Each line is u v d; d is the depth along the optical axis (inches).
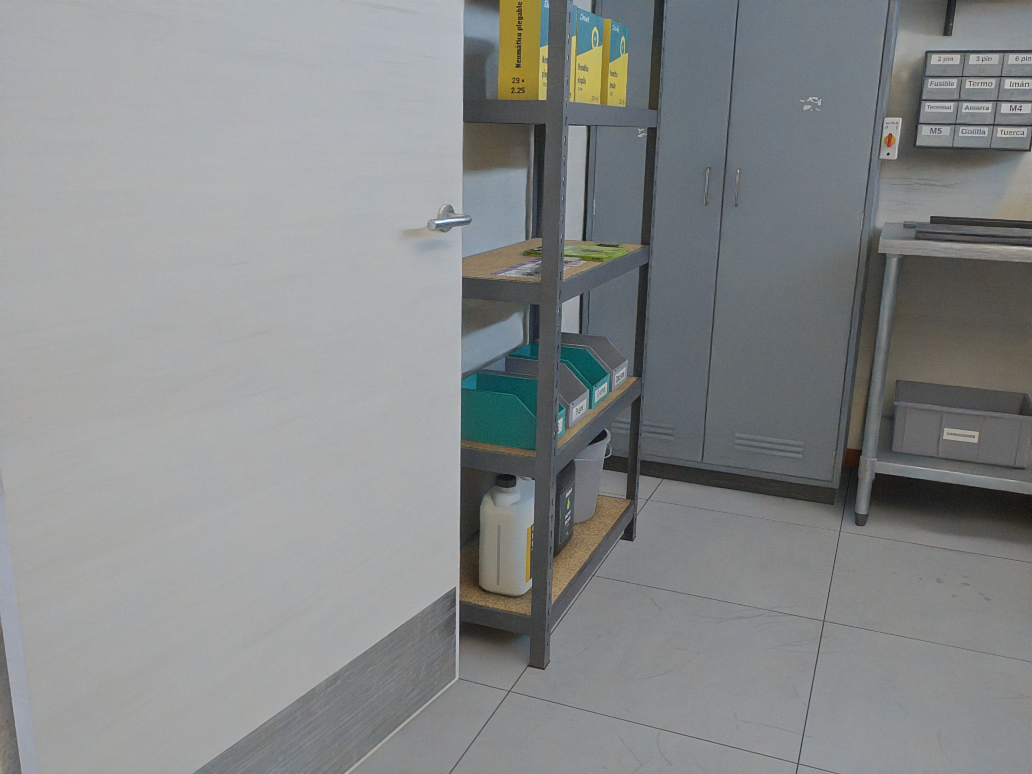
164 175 48.02
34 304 42.94
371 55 60.37
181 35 47.64
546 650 84.97
